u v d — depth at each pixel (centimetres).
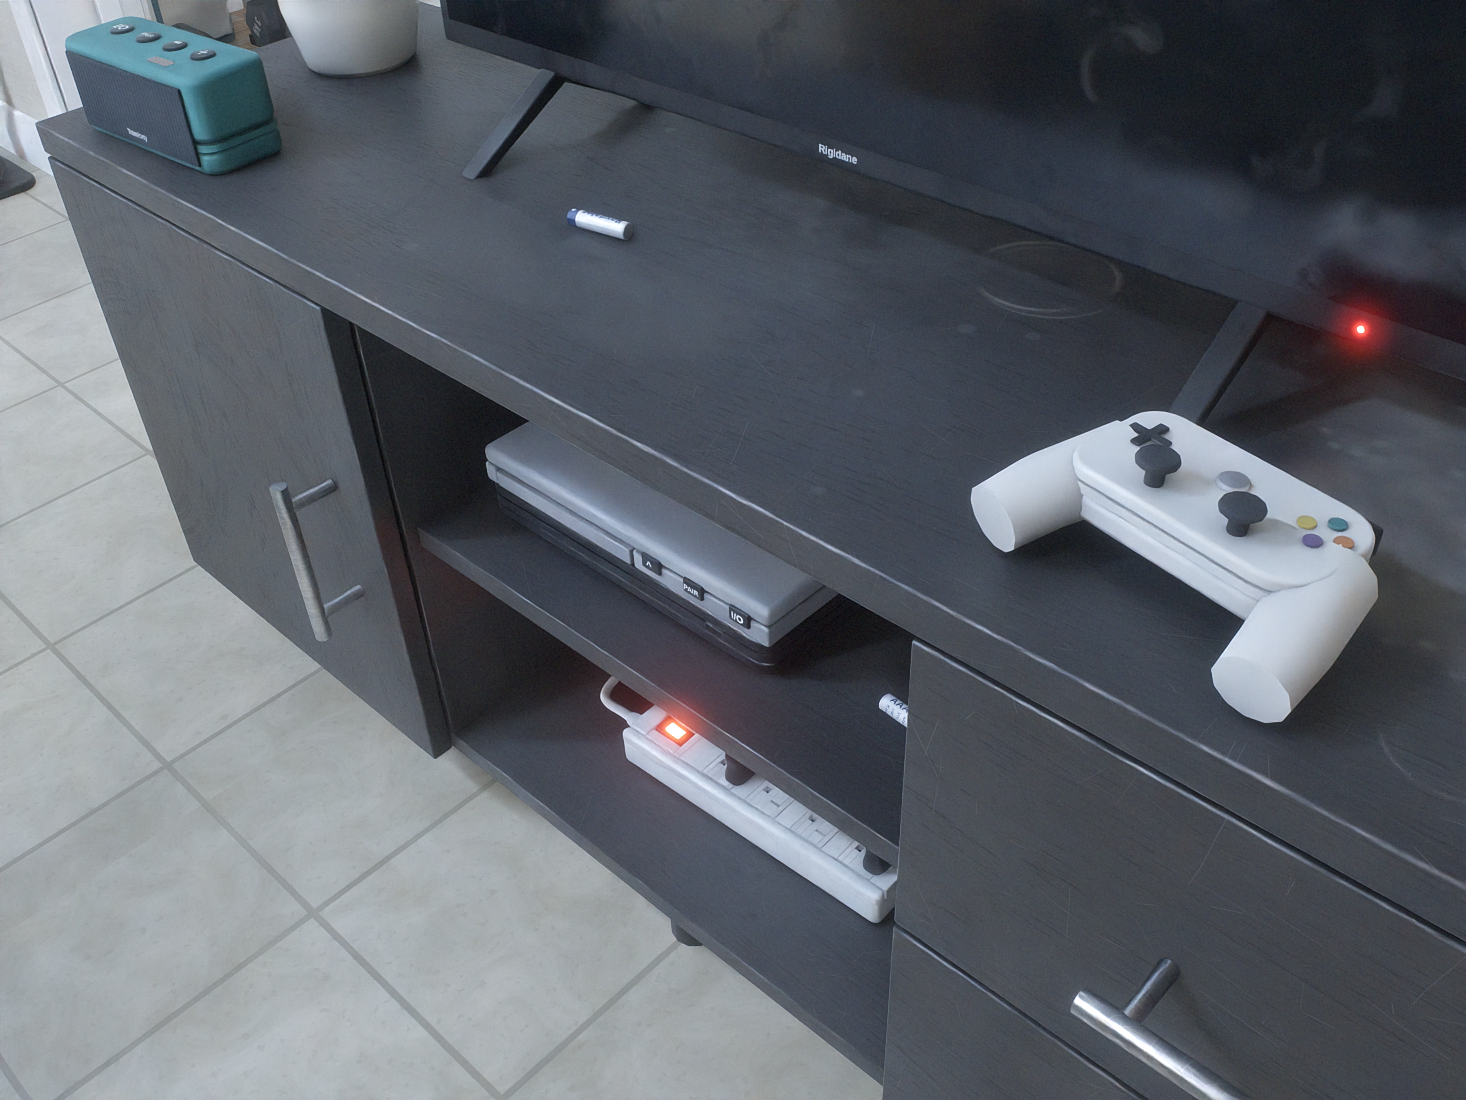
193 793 115.4
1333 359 68.1
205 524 119.7
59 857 110.6
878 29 70.2
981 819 60.2
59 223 205.1
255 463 103.1
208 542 121.8
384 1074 94.5
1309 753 48.2
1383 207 56.5
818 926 92.2
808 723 79.1
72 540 143.5
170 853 110.5
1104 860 55.7
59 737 121.1
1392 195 56.0
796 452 63.8
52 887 108.2
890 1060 77.9
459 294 77.1
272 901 106.4
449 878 107.4
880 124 73.2
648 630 85.9
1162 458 53.3
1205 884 52.1
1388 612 53.6
